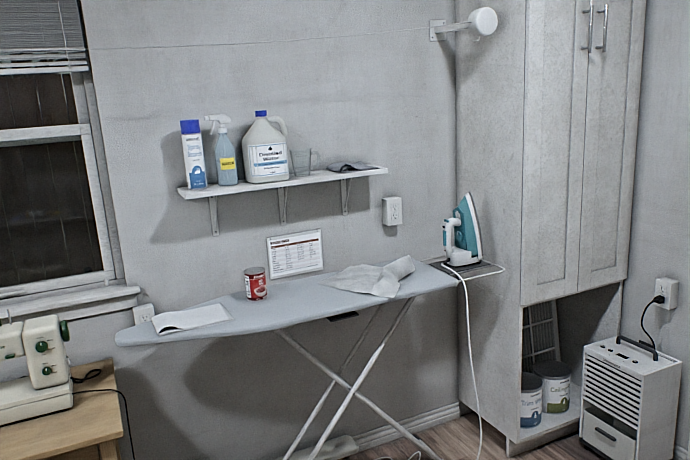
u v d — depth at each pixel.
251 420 2.411
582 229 2.366
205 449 2.349
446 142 2.532
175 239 2.123
